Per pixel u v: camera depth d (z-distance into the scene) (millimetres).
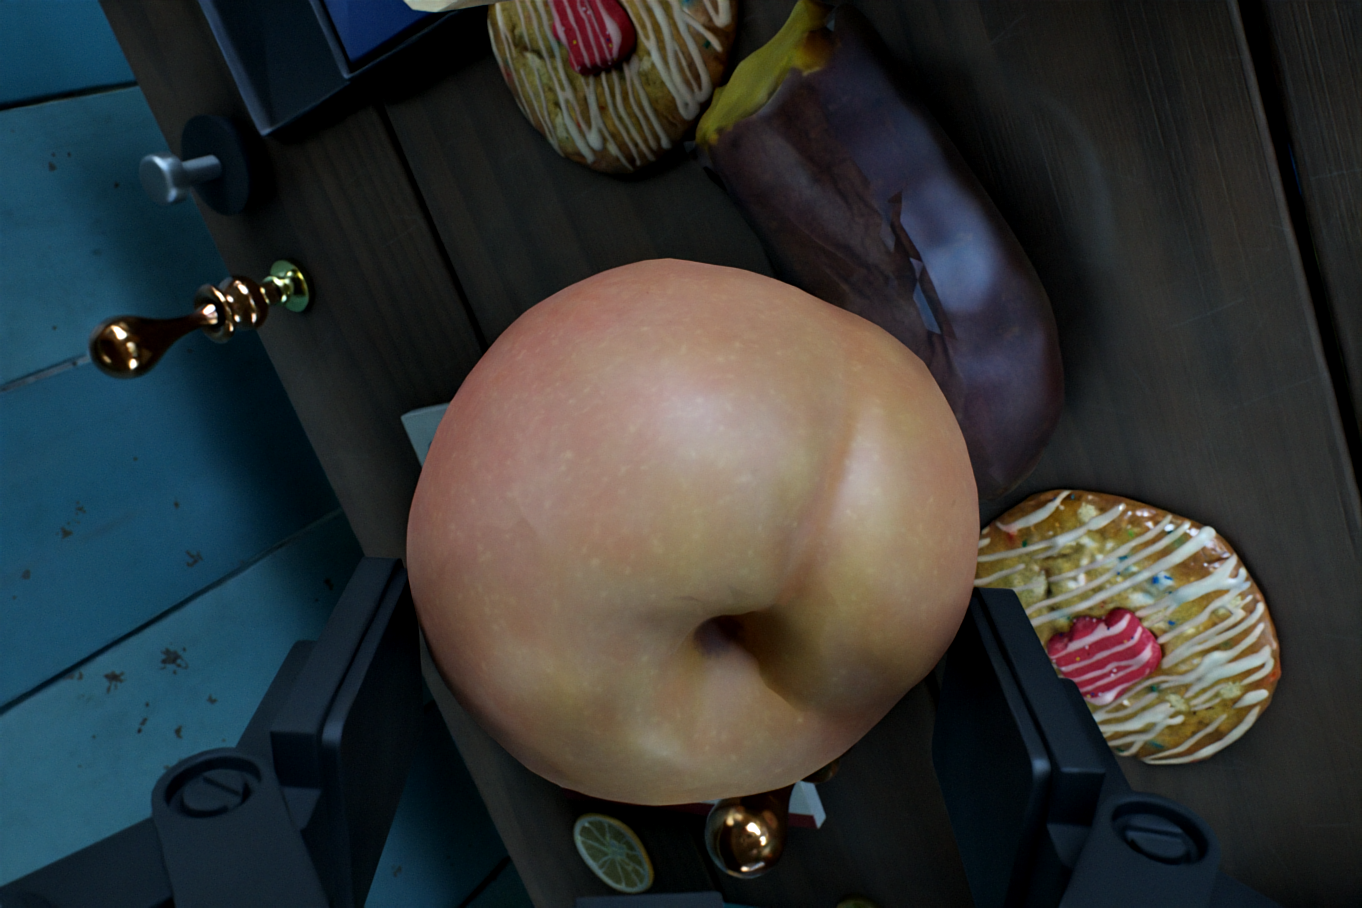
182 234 667
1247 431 306
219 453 664
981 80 307
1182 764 360
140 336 437
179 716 622
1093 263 310
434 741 753
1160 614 327
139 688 608
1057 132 301
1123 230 302
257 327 487
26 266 596
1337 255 277
